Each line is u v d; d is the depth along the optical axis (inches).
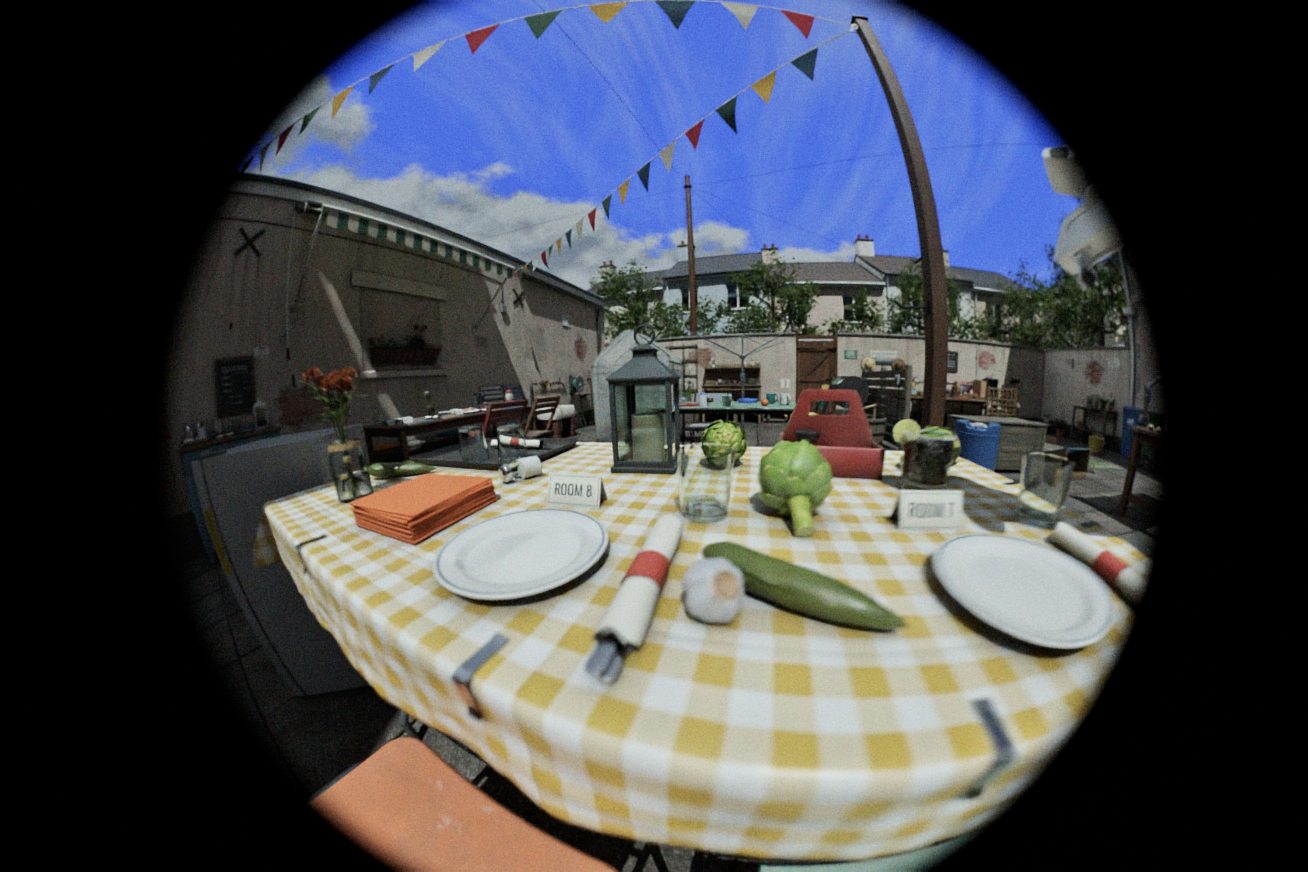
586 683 6.34
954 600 7.43
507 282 170.08
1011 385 193.36
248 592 16.41
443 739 22.01
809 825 3.77
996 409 143.87
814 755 4.11
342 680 23.10
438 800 7.61
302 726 15.33
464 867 4.67
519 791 18.34
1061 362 152.76
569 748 5.05
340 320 83.11
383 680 8.46
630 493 19.77
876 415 171.82
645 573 9.48
